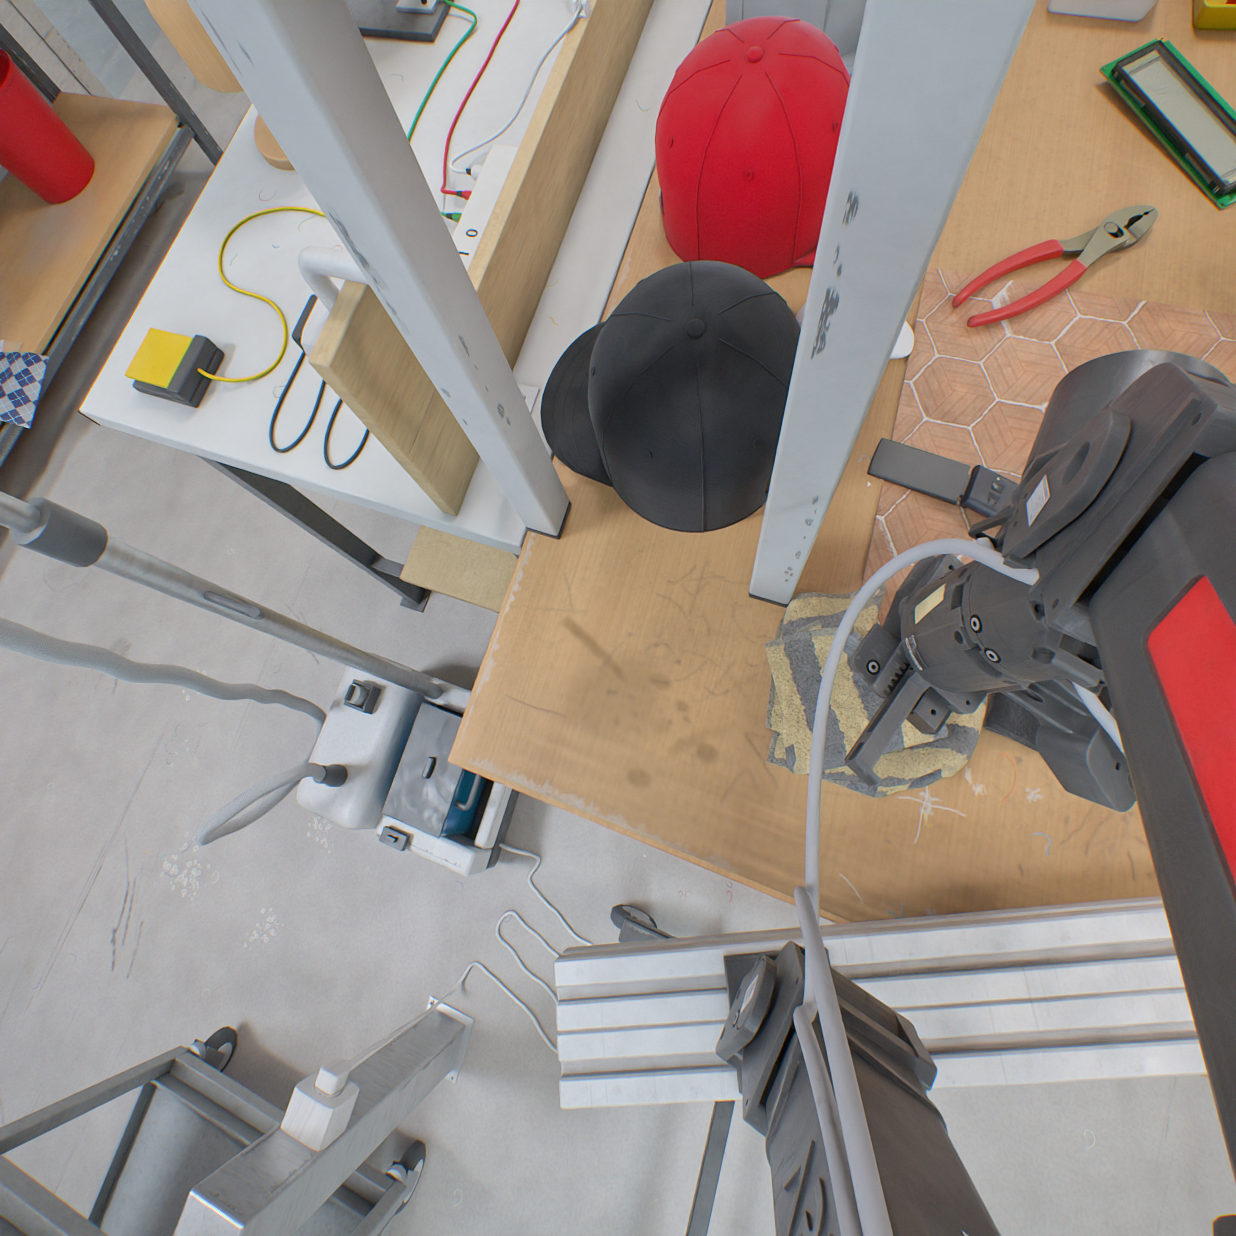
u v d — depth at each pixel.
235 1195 0.661
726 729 0.471
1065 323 0.518
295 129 0.217
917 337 0.536
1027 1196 1.011
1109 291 0.523
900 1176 0.158
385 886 1.317
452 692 1.205
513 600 0.530
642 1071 0.384
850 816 0.440
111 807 1.471
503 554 1.205
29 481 1.812
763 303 0.438
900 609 0.332
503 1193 1.127
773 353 0.427
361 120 0.221
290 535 1.612
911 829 0.432
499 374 0.363
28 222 1.838
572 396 0.574
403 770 1.118
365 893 1.319
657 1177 1.097
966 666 0.274
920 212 0.165
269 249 0.773
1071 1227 0.992
